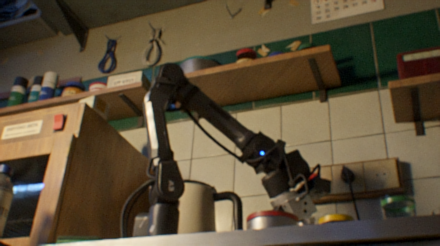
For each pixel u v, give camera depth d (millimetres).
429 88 1293
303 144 1524
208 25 1935
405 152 1393
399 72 1373
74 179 1258
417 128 1409
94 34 2163
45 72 2156
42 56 2219
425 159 1363
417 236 755
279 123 1591
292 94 1633
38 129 1363
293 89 1603
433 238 759
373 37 1629
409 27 1598
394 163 1351
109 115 1836
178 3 2024
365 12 1686
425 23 1583
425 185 1329
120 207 1436
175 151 1686
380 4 1680
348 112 1520
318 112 1559
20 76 2017
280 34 1779
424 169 1351
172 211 1030
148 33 2038
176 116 1766
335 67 1498
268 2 1867
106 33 2136
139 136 1777
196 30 1945
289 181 1179
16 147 1333
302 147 1518
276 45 1761
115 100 1747
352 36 1660
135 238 923
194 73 1574
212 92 1640
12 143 1347
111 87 1709
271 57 1493
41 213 1187
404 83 1290
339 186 1376
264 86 1597
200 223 1156
